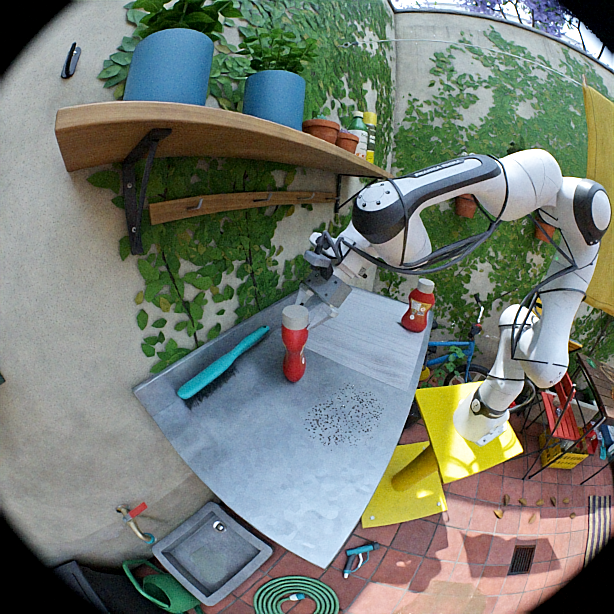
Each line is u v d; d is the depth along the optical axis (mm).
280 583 320
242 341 500
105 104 61
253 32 214
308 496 254
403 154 1142
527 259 929
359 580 339
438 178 239
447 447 435
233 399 423
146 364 328
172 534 378
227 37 190
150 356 330
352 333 669
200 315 419
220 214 387
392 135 1103
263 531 190
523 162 194
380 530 577
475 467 357
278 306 636
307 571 394
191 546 389
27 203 83
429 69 748
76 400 192
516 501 473
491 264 1091
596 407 526
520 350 329
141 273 282
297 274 703
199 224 360
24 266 102
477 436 422
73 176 136
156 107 96
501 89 558
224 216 395
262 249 531
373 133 606
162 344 356
